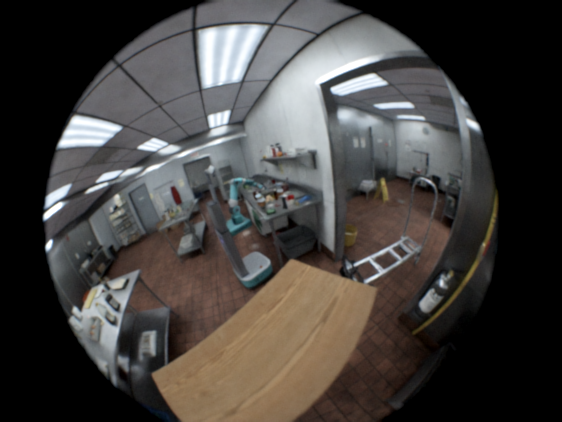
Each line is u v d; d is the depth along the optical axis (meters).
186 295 1.788
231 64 0.842
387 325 0.827
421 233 1.632
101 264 2.303
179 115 1.663
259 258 1.957
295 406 0.144
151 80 0.487
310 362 0.297
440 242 1.223
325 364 0.275
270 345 0.388
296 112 1.408
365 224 2.419
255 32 0.377
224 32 0.299
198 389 0.191
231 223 1.626
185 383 0.200
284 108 1.576
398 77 0.566
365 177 3.537
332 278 0.603
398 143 3.568
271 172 3.062
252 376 0.275
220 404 0.145
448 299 0.284
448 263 0.357
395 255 1.282
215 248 2.859
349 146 2.941
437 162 2.174
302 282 0.631
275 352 0.359
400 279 1.202
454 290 0.248
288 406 0.148
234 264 1.622
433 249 1.228
